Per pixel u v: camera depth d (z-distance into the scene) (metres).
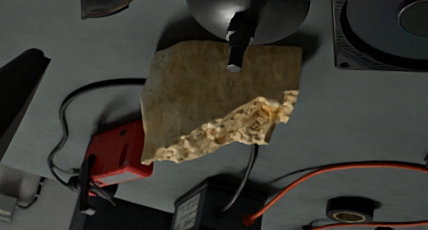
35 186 3.219
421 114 0.459
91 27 0.435
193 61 0.413
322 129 0.526
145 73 0.490
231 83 0.400
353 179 0.635
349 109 0.477
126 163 0.568
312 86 0.453
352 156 0.572
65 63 0.503
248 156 0.631
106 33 0.439
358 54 0.352
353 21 0.331
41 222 3.153
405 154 0.541
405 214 0.720
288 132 0.548
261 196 0.745
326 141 0.550
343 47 0.348
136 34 0.431
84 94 0.560
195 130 0.389
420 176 0.587
